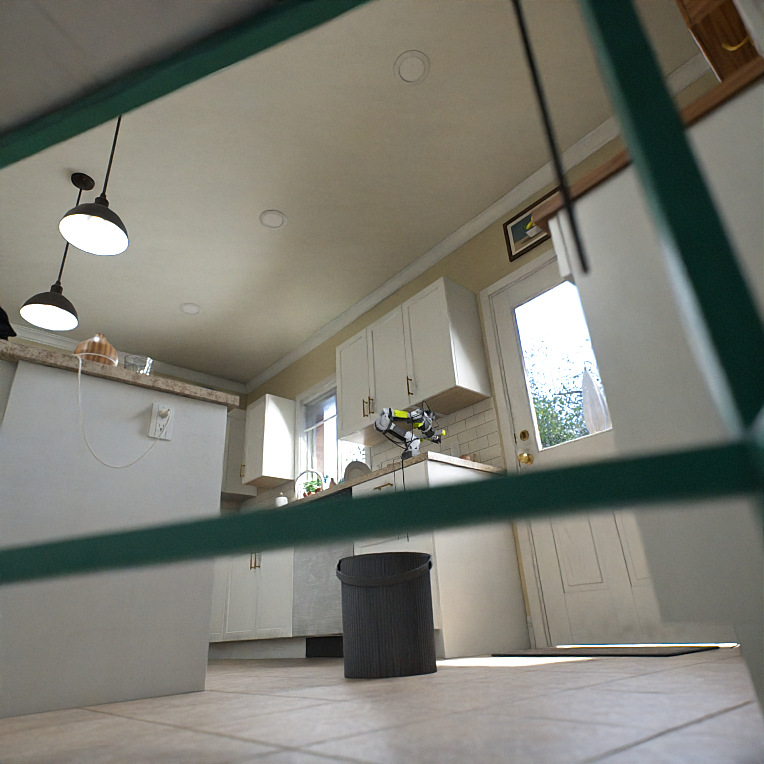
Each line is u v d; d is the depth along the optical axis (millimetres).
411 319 3488
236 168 3151
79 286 4099
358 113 2862
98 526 1479
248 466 4753
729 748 552
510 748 597
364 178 3272
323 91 2736
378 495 319
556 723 725
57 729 977
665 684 1065
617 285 802
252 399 5762
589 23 418
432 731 718
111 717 1085
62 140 689
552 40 2568
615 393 763
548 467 289
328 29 2461
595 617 2447
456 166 3227
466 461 2794
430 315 3352
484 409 3231
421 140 3041
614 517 2493
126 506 1544
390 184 3327
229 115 2832
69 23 589
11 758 743
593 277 837
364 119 2897
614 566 2437
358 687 1327
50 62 626
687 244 306
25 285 4055
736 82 732
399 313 3590
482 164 3225
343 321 4680
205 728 864
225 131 2919
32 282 4027
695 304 293
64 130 676
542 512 281
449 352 3127
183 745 735
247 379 5734
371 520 314
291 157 3099
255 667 2501
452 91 2777
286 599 3265
